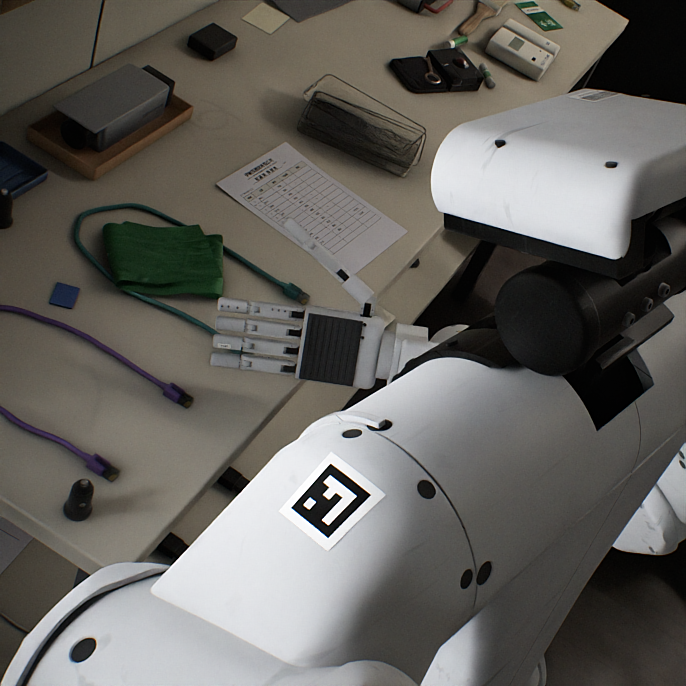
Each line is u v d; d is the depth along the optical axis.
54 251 1.215
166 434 1.105
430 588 0.405
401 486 0.411
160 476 1.069
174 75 1.512
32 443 1.041
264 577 0.397
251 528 0.415
